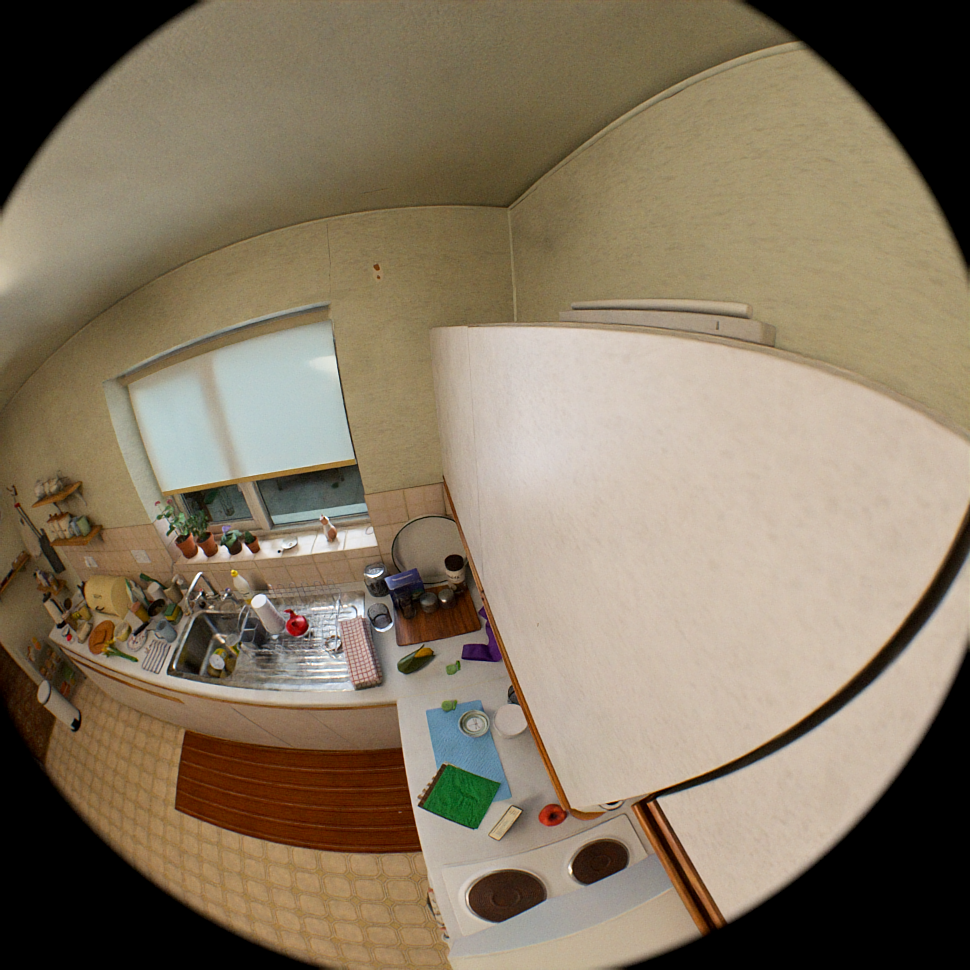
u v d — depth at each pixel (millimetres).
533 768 551
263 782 767
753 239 199
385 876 406
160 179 184
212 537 1131
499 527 431
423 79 207
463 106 289
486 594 635
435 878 229
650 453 125
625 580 152
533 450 266
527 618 352
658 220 335
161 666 651
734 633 76
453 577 1159
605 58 129
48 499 487
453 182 618
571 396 188
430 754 610
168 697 645
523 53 149
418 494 1193
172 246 451
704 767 66
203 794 492
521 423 285
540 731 344
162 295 625
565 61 155
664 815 74
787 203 127
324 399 1108
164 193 229
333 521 1373
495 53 153
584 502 192
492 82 222
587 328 156
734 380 75
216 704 701
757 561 70
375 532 1218
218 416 1004
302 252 751
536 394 241
